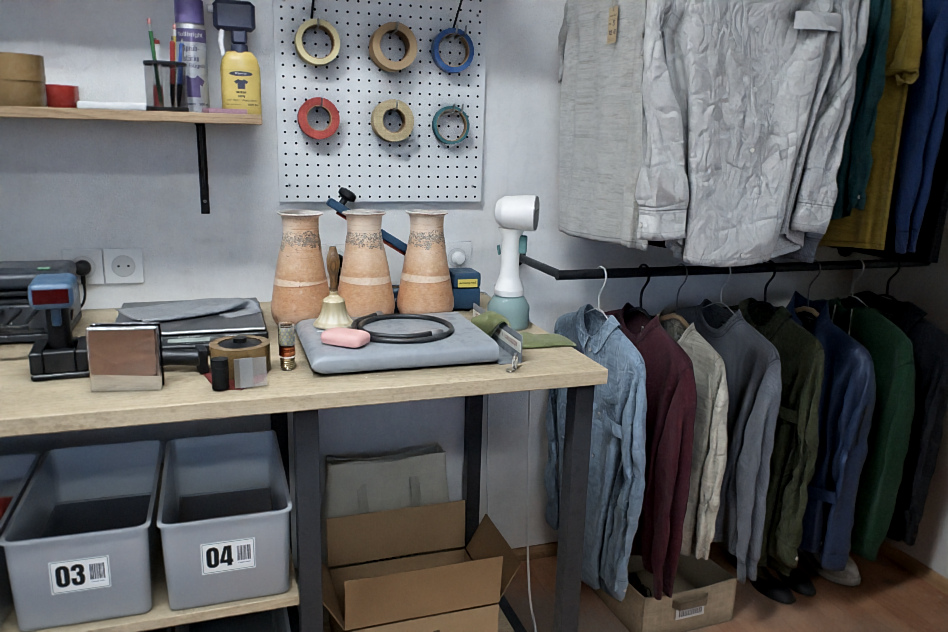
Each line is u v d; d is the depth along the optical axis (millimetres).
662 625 1992
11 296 1477
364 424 2079
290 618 1908
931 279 2243
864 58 1742
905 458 2130
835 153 1588
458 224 2031
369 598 1604
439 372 1391
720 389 1797
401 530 1887
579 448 1498
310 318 1612
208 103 1679
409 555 2041
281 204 1870
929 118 1785
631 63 1642
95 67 1673
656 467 1846
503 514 2295
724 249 1543
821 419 2067
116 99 1701
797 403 1929
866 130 1756
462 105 1852
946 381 2010
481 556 1869
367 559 1869
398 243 1801
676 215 1493
